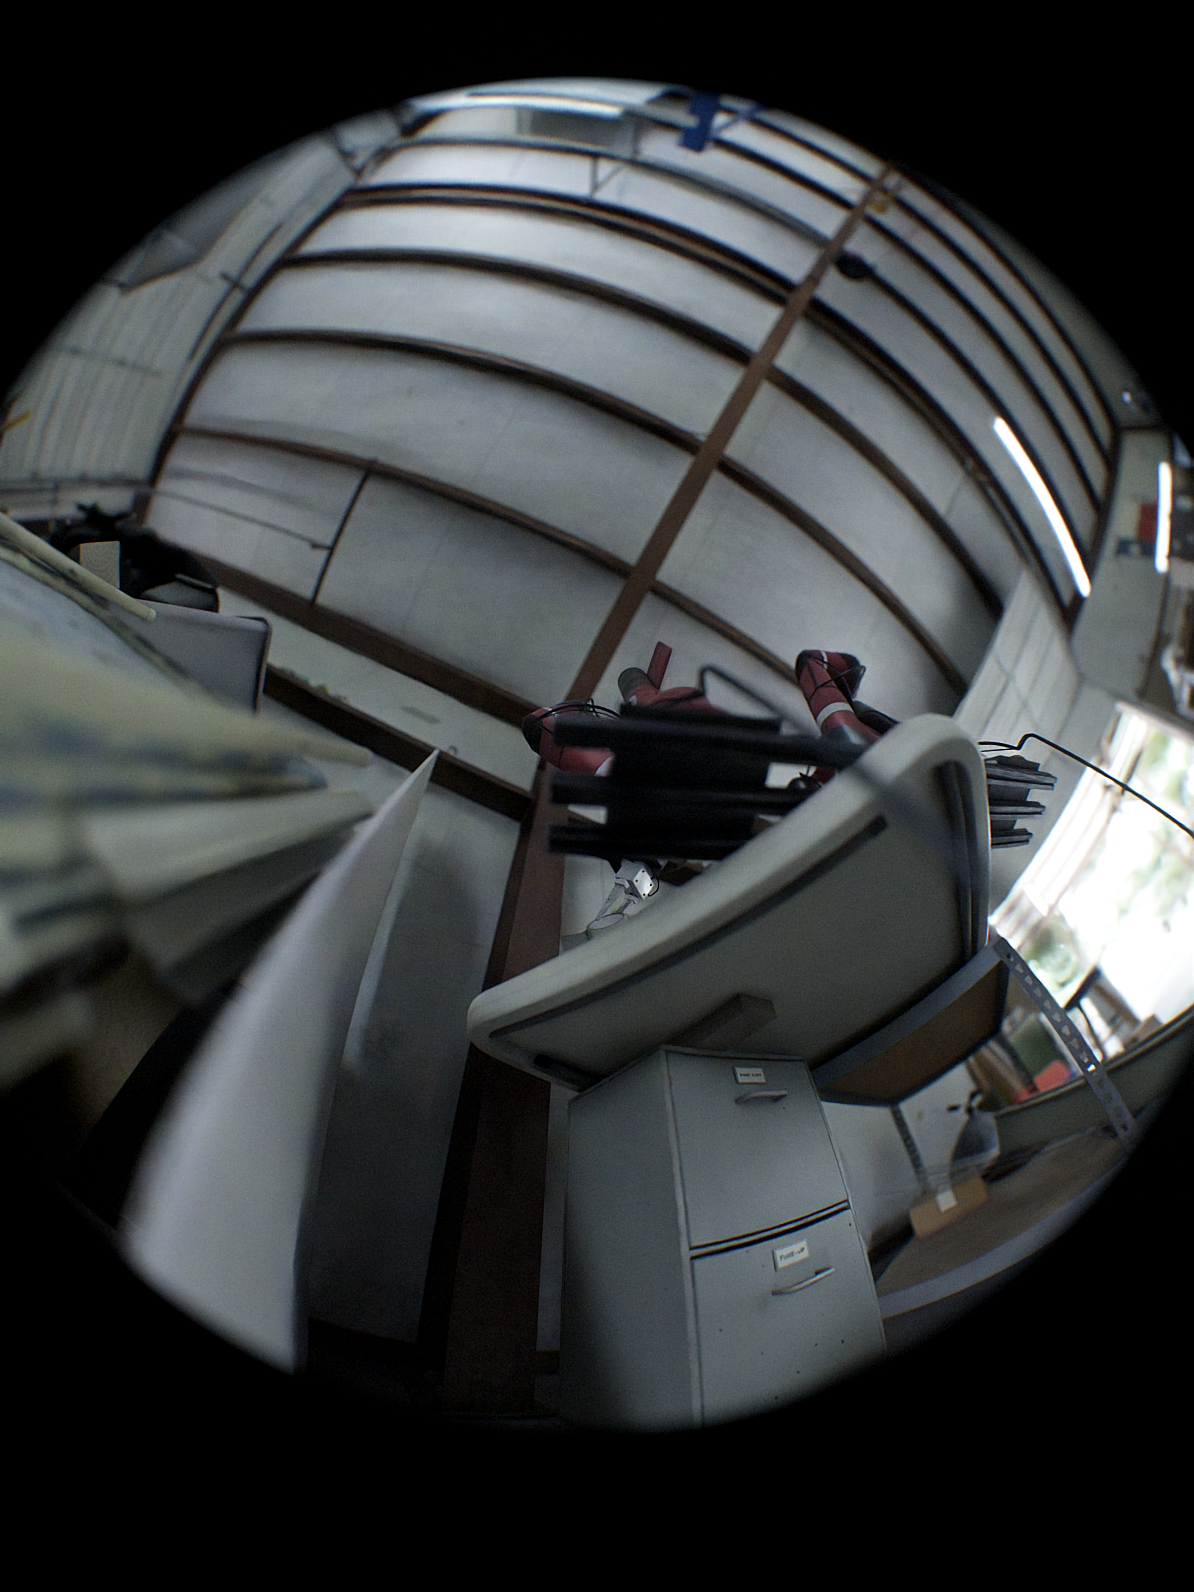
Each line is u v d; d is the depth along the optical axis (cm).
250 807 21.1
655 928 45.5
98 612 22.7
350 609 294.9
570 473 265.2
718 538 285.8
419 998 99.0
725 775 45.8
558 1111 85.2
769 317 197.3
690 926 43.2
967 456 217.7
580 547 272.2
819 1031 62.7
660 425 238.3
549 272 174.9
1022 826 307.1
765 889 40.9
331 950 26.2
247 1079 8.6
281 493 250.5
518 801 201.2
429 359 219.1
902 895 46.3
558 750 94.8
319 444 239.0
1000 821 49.5
